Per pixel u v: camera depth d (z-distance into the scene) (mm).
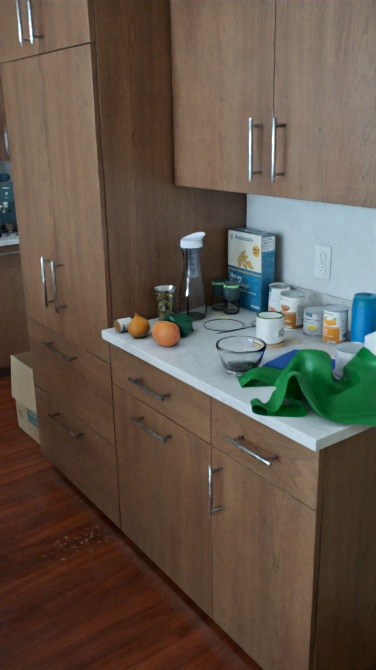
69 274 2333
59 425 2731
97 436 2420
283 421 1472
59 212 2297
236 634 1874
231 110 1861
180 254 2264
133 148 2052
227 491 1760
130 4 1927
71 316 2395
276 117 1719
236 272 2346
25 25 2217
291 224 2217
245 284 2315
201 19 1890
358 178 1538
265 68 1717
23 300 4032
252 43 1738
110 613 2151
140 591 2248
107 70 1936
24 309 4051
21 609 2179
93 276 2175
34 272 2613
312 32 1564
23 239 2640
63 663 1958
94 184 2036
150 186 2124
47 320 2602
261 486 1626
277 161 1749
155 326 1963
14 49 2333
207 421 1772
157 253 2206
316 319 2008
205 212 2283
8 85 2445
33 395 3191
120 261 2127
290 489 1533
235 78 1820
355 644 1724
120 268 2134
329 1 1505
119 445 2275
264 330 1927
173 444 1955
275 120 1671
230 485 1742
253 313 2290
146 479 2154
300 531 1533
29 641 2044
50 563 2402
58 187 2261
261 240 2194
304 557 1541
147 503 2184
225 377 1730
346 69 1503
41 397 2846
